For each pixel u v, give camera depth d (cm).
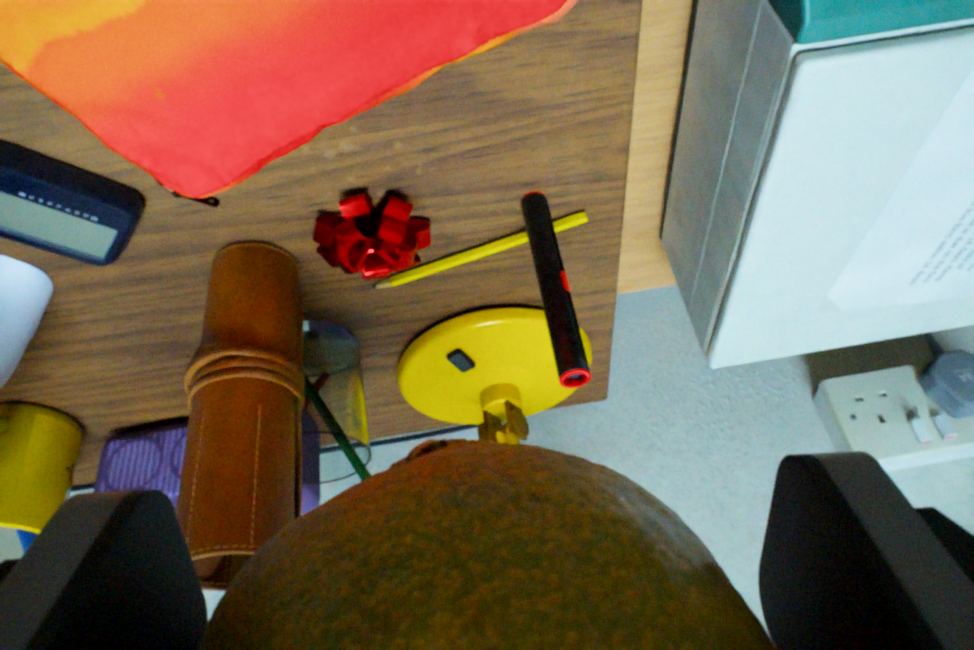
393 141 38.2
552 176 42.0
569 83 36.9
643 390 69.8
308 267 45.2
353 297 48.3
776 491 6.8
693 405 68.5
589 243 47.4
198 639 7.1
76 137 35.1
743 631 5.1
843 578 5.5
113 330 47.3
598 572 5.0
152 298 45.3
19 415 51.3
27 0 26.3
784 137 37.4
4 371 40.5
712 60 45.1
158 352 49.9
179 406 55.9
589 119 39.0
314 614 5.0
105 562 5.5
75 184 35.7
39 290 42.0
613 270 50.2
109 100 30.0
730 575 59.2
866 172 40.5
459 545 5.2
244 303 39.6
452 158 39.7
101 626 5.4
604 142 40.5
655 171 59.6
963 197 43.6
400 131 37.7
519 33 31.3
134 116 30.9
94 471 62.2
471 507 5.5
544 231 40.7
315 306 48.4
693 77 49.2
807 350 56.4
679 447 66.1
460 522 5.4
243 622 5.6
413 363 52.9
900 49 34.0
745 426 66.9
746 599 58.0
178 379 52.9
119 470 54.2
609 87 37.5
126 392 53.3
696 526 61.7
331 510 5.9
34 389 51.2
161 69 29.0
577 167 41.7
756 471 64.2
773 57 36.6
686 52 50.6
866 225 44.5
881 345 70.9
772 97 37.5
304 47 29.1
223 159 33.6
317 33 28.6
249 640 5.4
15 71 28.8
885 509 5.7
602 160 41.6
